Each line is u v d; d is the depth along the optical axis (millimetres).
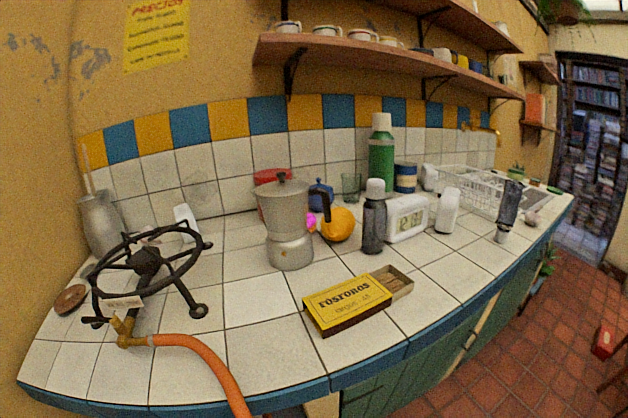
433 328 263
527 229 460
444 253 420
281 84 600
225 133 585
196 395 174
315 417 389
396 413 711
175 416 154
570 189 2070
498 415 529
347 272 395
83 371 140
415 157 867
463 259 392
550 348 720
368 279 337
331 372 218
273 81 588
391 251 448
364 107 712
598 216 1519
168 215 594
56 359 128
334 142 719
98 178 462
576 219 1859
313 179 736
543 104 959
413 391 602
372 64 603
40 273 218
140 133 484
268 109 607
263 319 298
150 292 254
